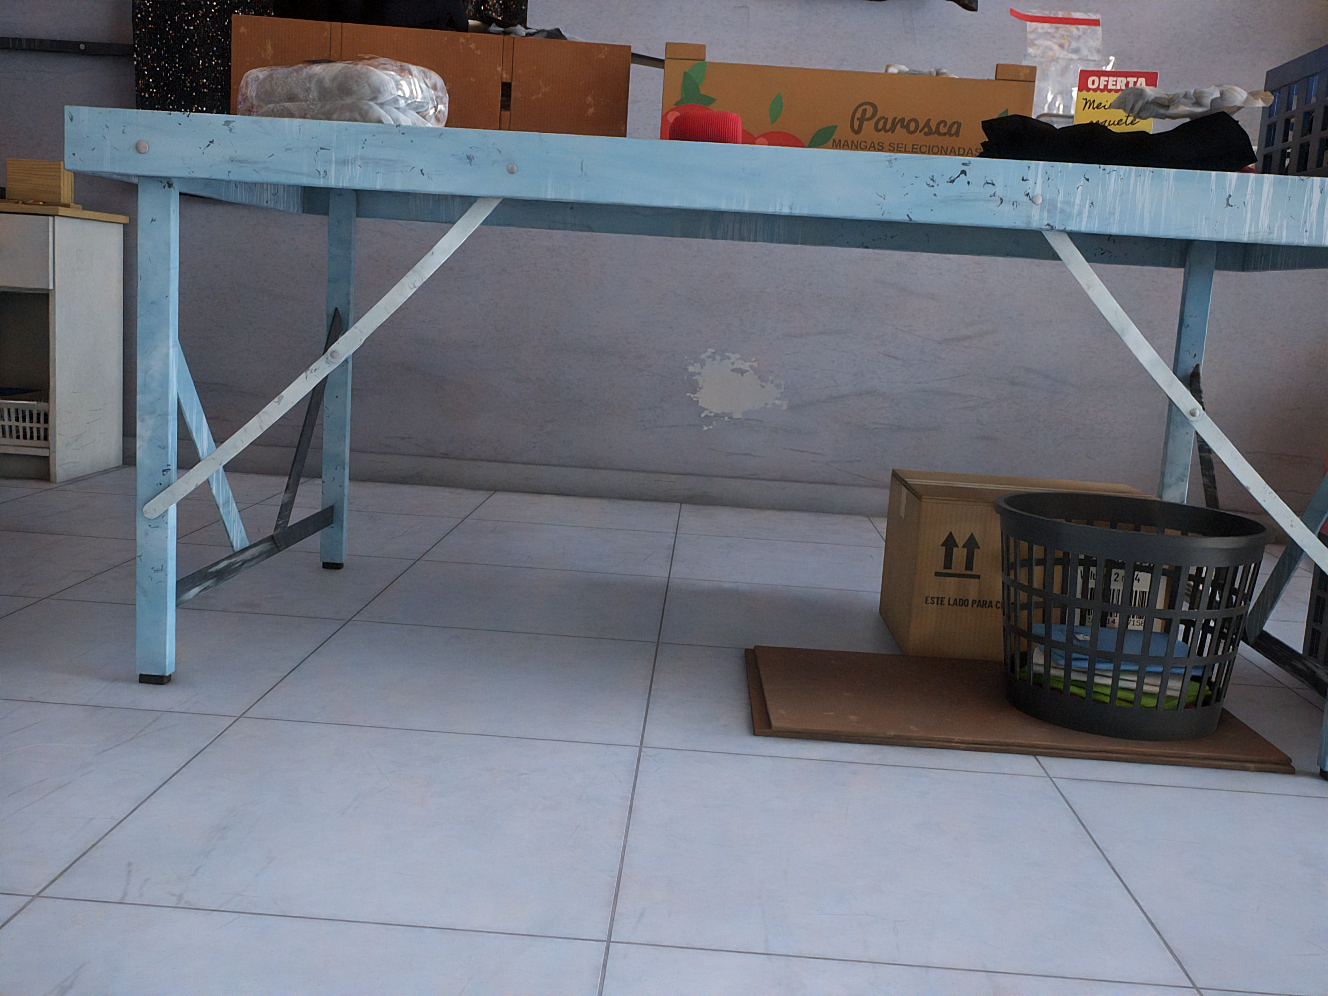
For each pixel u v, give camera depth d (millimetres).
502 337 3180
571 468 3212
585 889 1111
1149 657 1527
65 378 2938
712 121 1537
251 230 3167
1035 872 1203
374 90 1549
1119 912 1132
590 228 2166
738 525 2949
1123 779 1464
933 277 3119
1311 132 1507
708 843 1221
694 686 1710
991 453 3173
